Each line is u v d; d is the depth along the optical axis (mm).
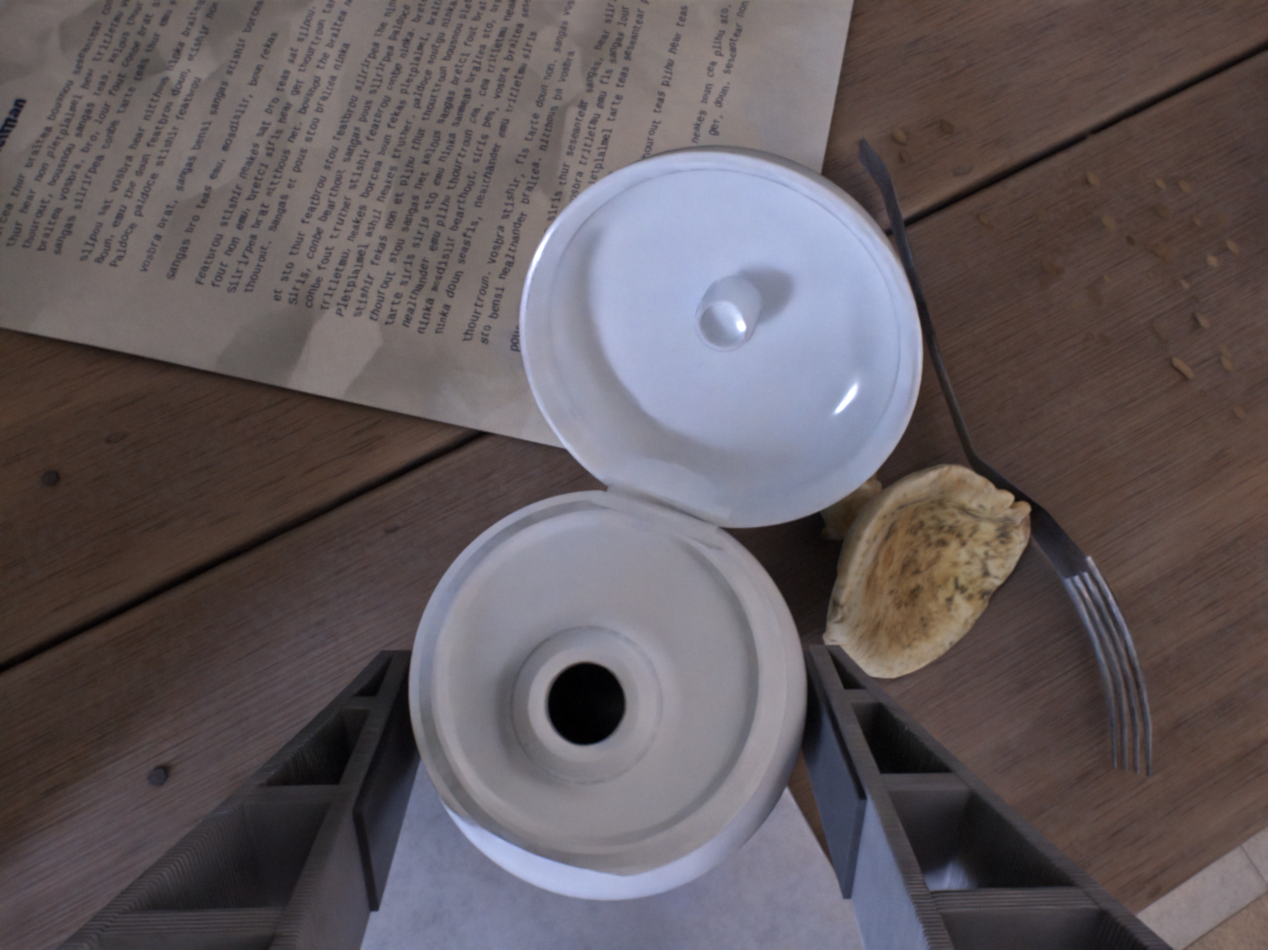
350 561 220
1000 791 207
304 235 245
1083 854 204
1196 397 238
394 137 255
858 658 200
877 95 265
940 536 200
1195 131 263
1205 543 226
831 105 261
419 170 251
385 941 193
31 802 203
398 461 229
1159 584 223
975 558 208
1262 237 253
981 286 246
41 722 208
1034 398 237
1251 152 261
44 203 246
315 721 94
